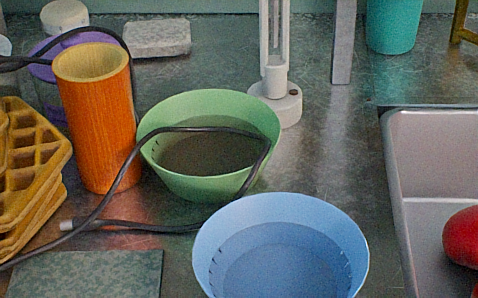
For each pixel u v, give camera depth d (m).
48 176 0.645
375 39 0.926
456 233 0.799
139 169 0.756
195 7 1.029
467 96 0.856
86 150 0.710
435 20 0.997
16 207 0.612
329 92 0.873
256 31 0.992
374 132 0.808
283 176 0.758
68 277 0.657
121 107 0.688
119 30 1.008
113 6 1.037
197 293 0.642
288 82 0.840
